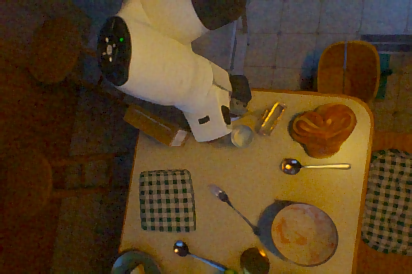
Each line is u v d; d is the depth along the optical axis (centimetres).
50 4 141.0
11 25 122.0
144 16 24.6
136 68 21.1
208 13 22.8
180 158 66.5
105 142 162.6
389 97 116.1
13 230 138.6
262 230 58.8
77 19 161.5
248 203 60.2
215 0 21.2
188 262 63.7
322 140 52.1
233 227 60.9
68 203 168.0
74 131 171.1
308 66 128.0
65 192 108.5
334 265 53.7
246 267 58.0
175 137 56.7
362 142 53.9
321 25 127.6
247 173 60.8
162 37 23.0
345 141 52.3
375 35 120.5
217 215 62.3
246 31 122.6
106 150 161.9
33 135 142.3
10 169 101.2
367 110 54.1
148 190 68.2
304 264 50.3
